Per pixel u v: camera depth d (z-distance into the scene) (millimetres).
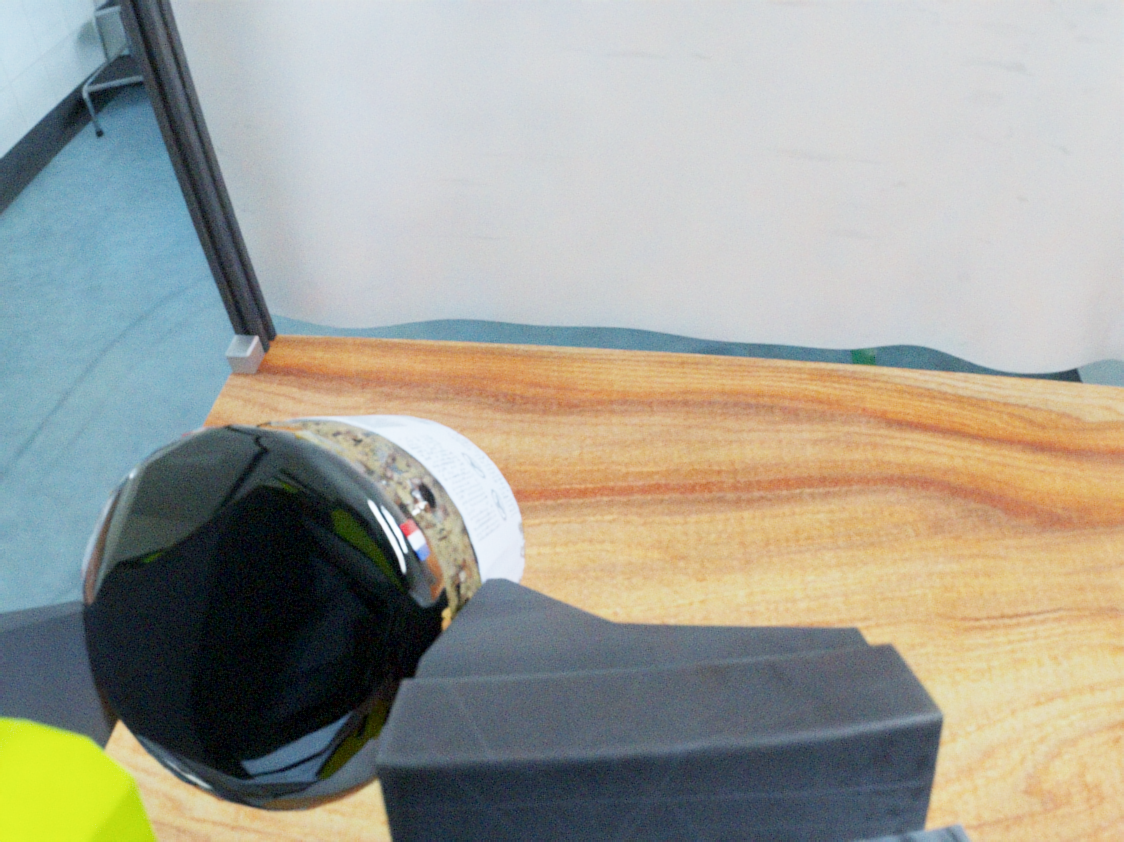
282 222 516
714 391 508
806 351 1679
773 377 513
